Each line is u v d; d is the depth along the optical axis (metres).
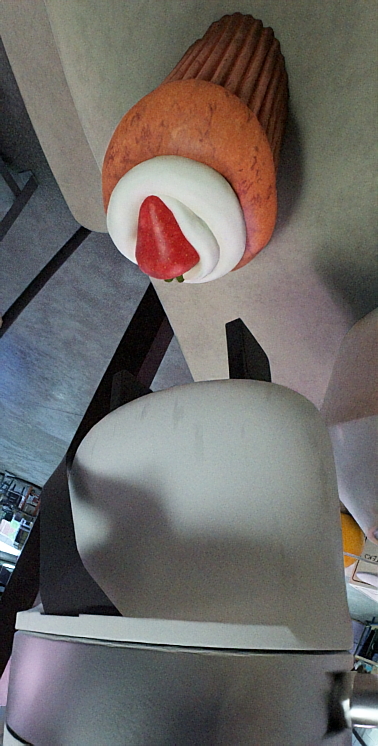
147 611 0.065
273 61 0.114
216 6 0.115
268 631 0.054
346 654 0.062
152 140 0.111
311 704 0.053
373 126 0.123
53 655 0.064
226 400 0.076
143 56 0.130
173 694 0.052
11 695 0.073
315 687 0.054
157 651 0.055
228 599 0.061
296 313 0.219
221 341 0.287
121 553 0.077
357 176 0.135
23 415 4.042
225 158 0.107
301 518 0.066
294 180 0.145
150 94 0.107
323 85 0.119
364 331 0.157
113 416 0.093
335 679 0.062
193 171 0.108
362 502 0.162
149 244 0.133
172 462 0.076
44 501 0.101
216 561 0.066
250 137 0.104
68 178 0.485
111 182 0.132
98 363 2.129
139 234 0.133
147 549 0.073
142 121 0.110
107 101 0.146
